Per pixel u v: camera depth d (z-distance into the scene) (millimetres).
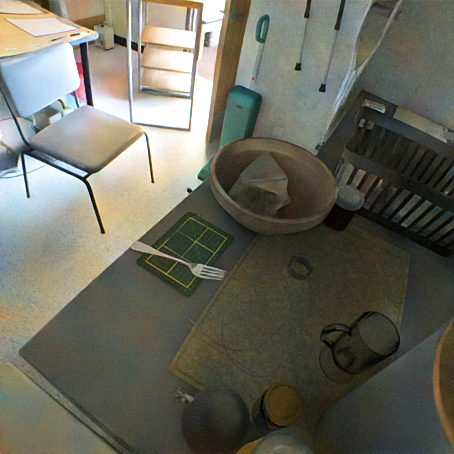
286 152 772
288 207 767
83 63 1956
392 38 1473
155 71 3133
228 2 1831
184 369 493
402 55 1495
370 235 783
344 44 1605
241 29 2115
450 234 837
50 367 456
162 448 417
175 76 3140
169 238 656
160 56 2953
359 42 1562
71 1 3032
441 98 1517
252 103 1866
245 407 394
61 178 2020
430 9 1347
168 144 2477
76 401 435
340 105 1722
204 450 363
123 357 490
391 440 270
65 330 498
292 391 422
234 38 2097
